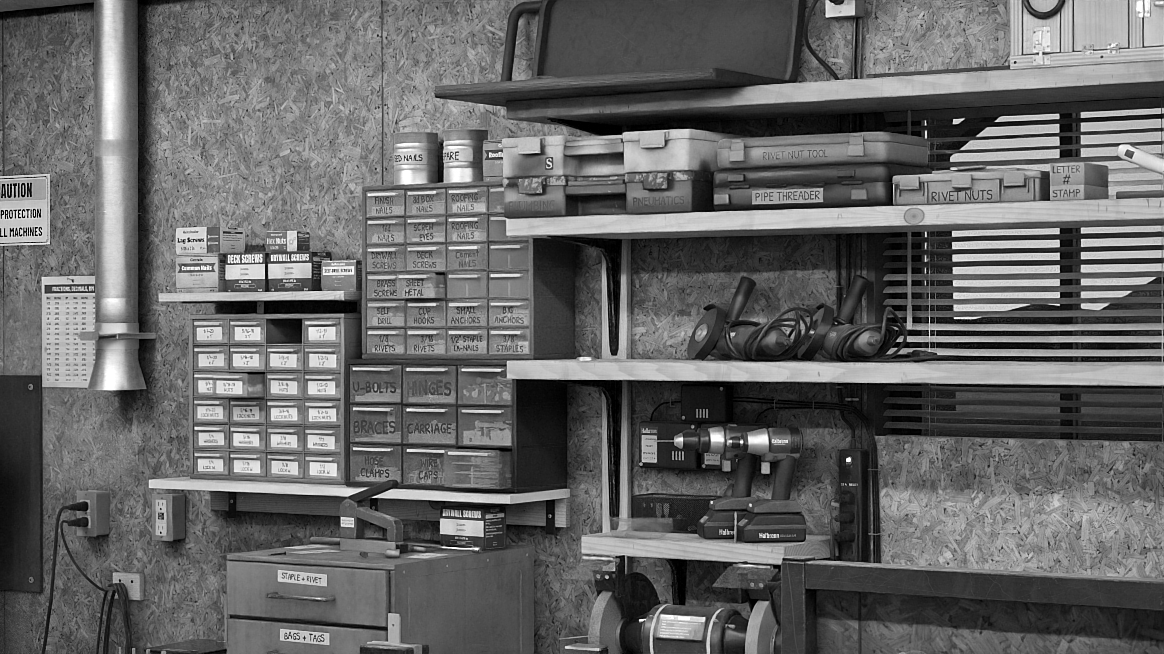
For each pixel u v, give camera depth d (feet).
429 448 18.034
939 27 16.192
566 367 16.584
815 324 16.388
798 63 16.562
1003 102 15.676
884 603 7.472
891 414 16.459
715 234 16.596
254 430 19.041
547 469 17.550
